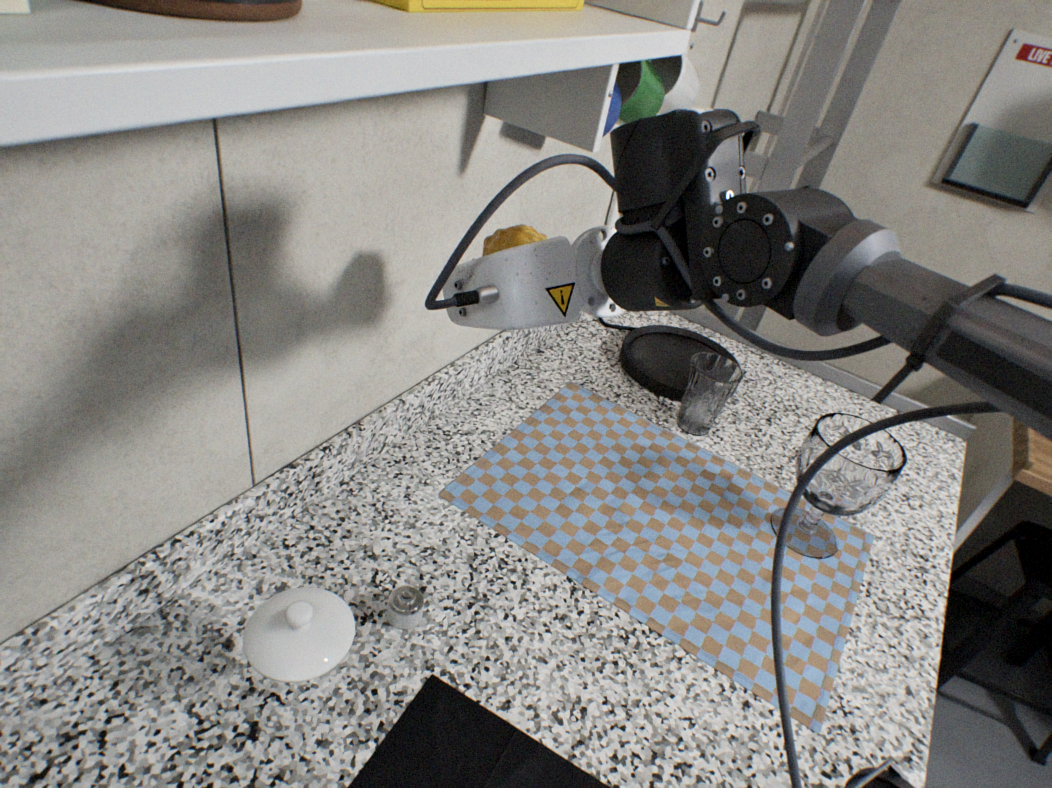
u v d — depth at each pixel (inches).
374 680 21.54
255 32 10.12
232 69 8.70
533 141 29.90
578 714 21.76
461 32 13.24
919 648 26.26
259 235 19.43
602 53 16.69
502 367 36.75
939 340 10.52
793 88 65.49
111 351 17.11
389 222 24.06
